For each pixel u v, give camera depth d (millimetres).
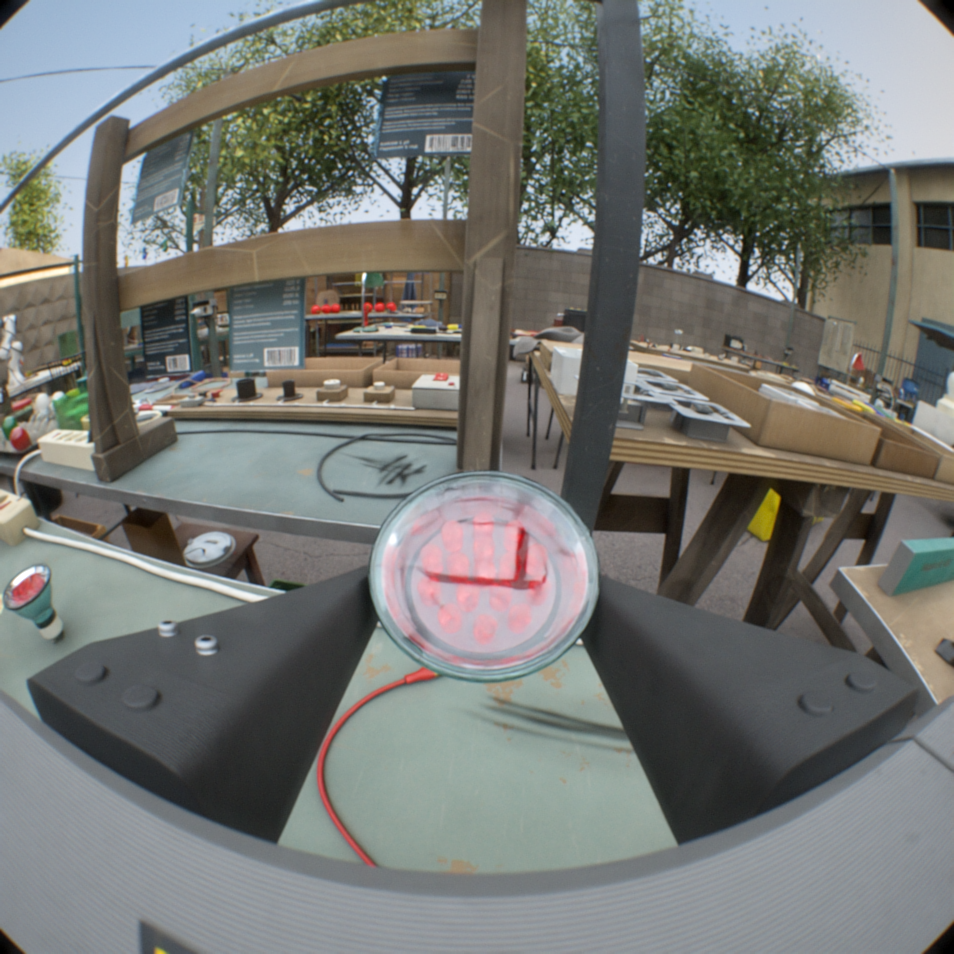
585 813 127
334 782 136
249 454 455
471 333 287
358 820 121
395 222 290
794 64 2288
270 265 310
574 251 5995
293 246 301
